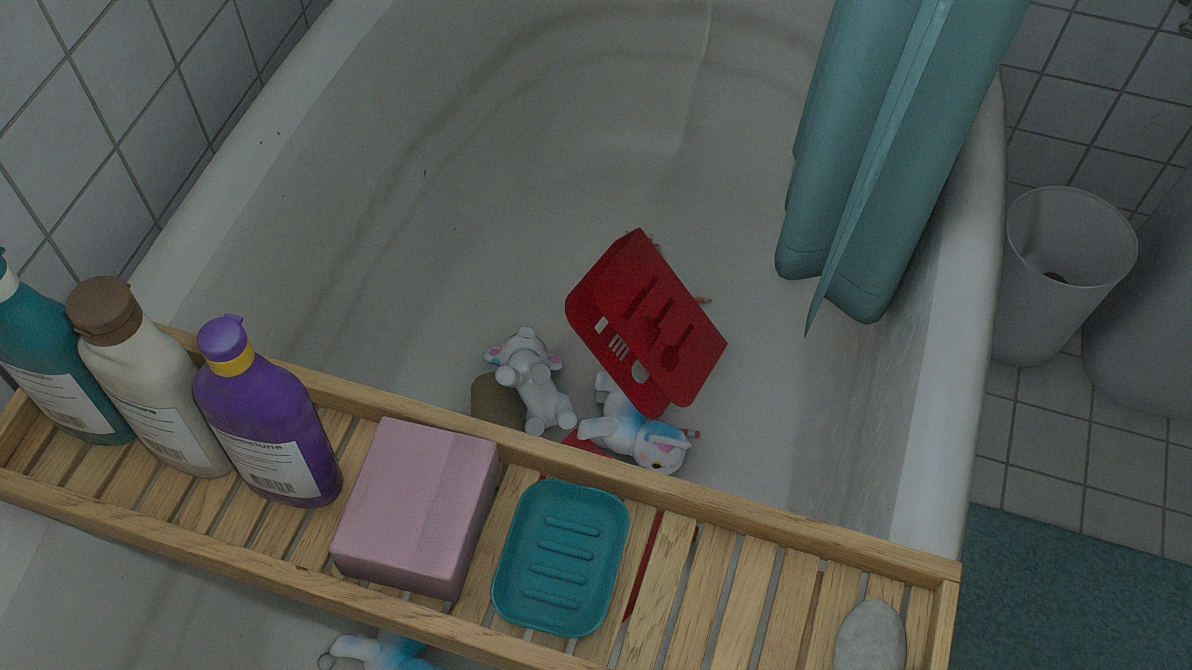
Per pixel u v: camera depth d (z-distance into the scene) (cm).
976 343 90.7
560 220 151.4
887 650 73.0
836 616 77.0
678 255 148.7
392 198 128.6
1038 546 144.6
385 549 74.0
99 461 82.9
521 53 141.5
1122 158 156.3
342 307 123.7
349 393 83.4
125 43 93.9
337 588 75.0
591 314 128.8
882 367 109.1
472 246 146.8
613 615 76.8
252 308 105.4
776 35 142.0
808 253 112.5
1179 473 152.1
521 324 142.4
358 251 124.3
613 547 78.4
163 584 100.5
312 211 112.1
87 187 94.2
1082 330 164.6
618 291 125.8
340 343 124.9
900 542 81.9
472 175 143.8
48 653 84.8
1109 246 151.0
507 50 139.3
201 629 107.9
